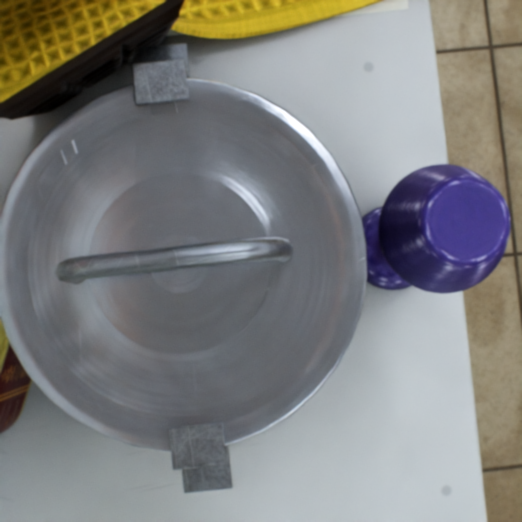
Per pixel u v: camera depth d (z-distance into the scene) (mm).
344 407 455
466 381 457
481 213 292
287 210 314
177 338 310
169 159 313
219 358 311
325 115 460
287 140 314
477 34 1333
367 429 455
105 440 453
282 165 315
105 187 312
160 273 310
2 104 292
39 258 313
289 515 453
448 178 295
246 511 453
